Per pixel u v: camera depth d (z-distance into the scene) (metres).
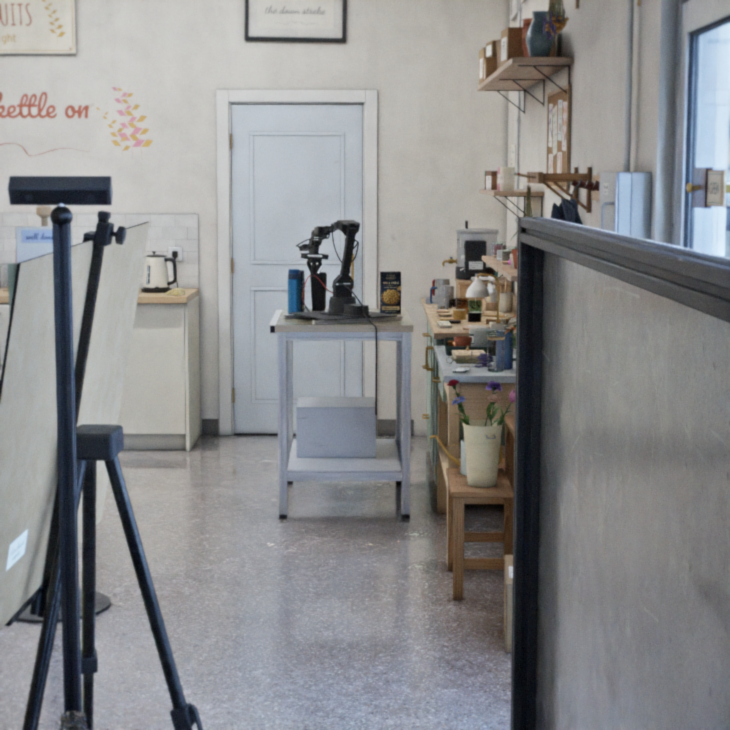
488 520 7.007
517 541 1.914
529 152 7.764
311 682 4.774
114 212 9.100
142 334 8.631
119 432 2.427
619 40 4.907
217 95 8.995
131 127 9.034
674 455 1.128
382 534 6.730
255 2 8.927
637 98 4.566
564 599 1.690
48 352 2.211
